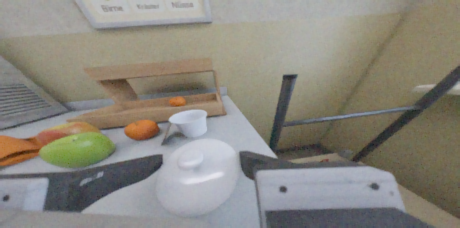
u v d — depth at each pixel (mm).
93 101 531
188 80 544
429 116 473
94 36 405
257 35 464
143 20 387
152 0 366
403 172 576
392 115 573
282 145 1003
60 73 462
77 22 378
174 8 384
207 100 442
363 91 666
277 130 328
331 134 917
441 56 423
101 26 383
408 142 541
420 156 515
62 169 163
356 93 700
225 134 216
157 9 381
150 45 441
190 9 390
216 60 504
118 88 415
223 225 87
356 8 449
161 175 89
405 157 560
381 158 648
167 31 421
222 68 528
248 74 562
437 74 438
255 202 100
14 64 426
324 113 809
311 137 981
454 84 303
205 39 451
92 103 536
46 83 478
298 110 759
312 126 886
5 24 361
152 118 279
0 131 350
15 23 363
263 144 177
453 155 440
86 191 58
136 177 80
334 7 438
